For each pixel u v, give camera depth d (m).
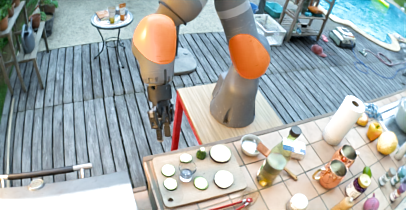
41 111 2.051
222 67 2.907
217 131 1.224
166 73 0.737
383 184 0.924
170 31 0.721
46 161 1.724
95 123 2.076
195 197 0.809
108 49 2.849
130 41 3.101
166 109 0.796
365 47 4.187
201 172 0.881
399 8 9.088
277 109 2.546
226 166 0.913
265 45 1.010
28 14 3.316
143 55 0.718
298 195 0.812
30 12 3.367
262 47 0.986
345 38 3.772
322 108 2.673
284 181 0.918
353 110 0.933
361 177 0.842
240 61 0.992
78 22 3.230
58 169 0.741
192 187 0.834
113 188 0.685
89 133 1.993
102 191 0.671
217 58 3.022
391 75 3.646
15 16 1.864
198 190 0.829
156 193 0.816
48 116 2.031
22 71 2.374
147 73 0.731
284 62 3.207
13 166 1.604
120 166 1.834
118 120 2.182
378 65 3.769
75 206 0.617
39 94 2.190
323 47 3.749
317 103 2.721
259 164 0.960
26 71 2.384
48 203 0.600
